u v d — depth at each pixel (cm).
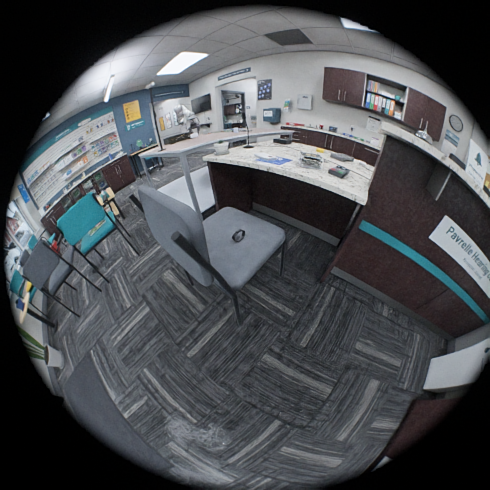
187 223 27.0
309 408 48.5
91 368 40.7
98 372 41.9
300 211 129.3
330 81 105.3
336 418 40.0
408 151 31.1
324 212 114.4
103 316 76.0
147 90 155.5
